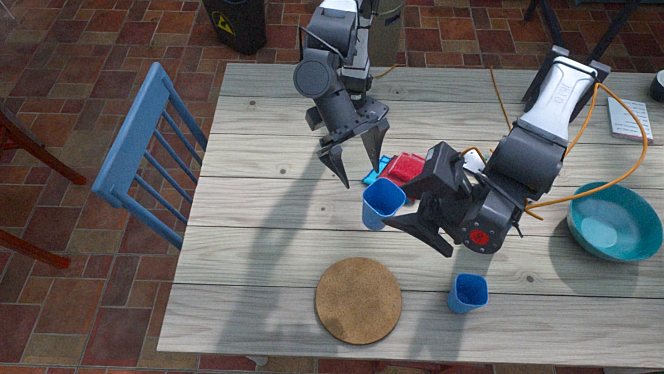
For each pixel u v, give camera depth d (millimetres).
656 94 1163
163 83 1039
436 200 609
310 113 719
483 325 848
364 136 709
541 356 817
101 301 1623
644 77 1238
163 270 1692
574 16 2596
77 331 1562
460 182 562
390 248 939
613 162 1070
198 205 996
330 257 926
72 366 1498
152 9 2614
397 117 1149
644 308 868
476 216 496
